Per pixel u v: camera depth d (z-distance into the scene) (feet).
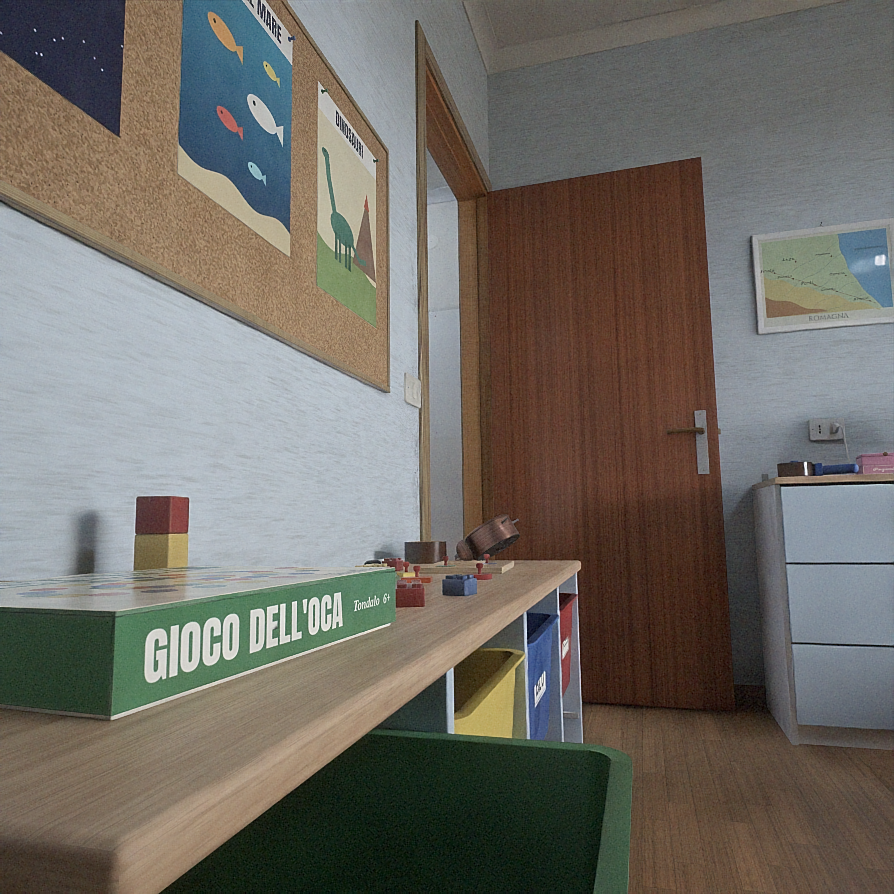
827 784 5.666
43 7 2.281
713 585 7.989
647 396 8.449
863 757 6.294
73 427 2.375
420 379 6.157
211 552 3.100
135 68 2.707
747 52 8.970
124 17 2.653
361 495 4.795
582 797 1.492
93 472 2.452
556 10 9.051
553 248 9.020
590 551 8.454
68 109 2.370
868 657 6.515
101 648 0.982
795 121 8.704
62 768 0.784
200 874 1.712
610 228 8.818
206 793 0.713
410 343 6.004
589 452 8.589
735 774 5.920
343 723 1.018
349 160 4.755
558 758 1.519
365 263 4.953
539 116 9.703
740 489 8.415
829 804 5.268
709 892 4.046
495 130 9.873
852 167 8.452
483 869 1.524
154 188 2.783
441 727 1.659
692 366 8.326
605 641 8.286
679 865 4.369
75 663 0.997
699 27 9.158
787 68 8.803
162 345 2.843
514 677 2.617
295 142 3.996
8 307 2.149
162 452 2.812
